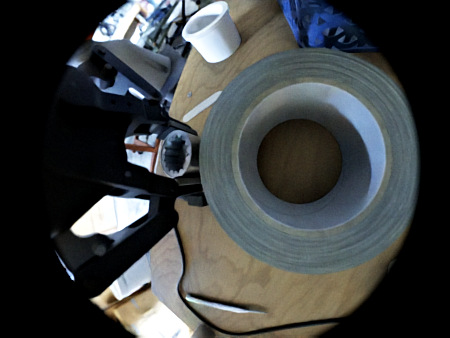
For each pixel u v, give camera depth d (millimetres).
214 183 74
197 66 153
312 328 72
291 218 65
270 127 103
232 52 126
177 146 111
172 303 175
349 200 54
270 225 59
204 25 114
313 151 92
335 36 60
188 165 87
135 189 50
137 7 1383
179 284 161
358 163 58
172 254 165
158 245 182
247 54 119
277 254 56
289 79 56
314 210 73
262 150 111
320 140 89
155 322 827
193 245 145
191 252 147
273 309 95
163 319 896
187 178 90
